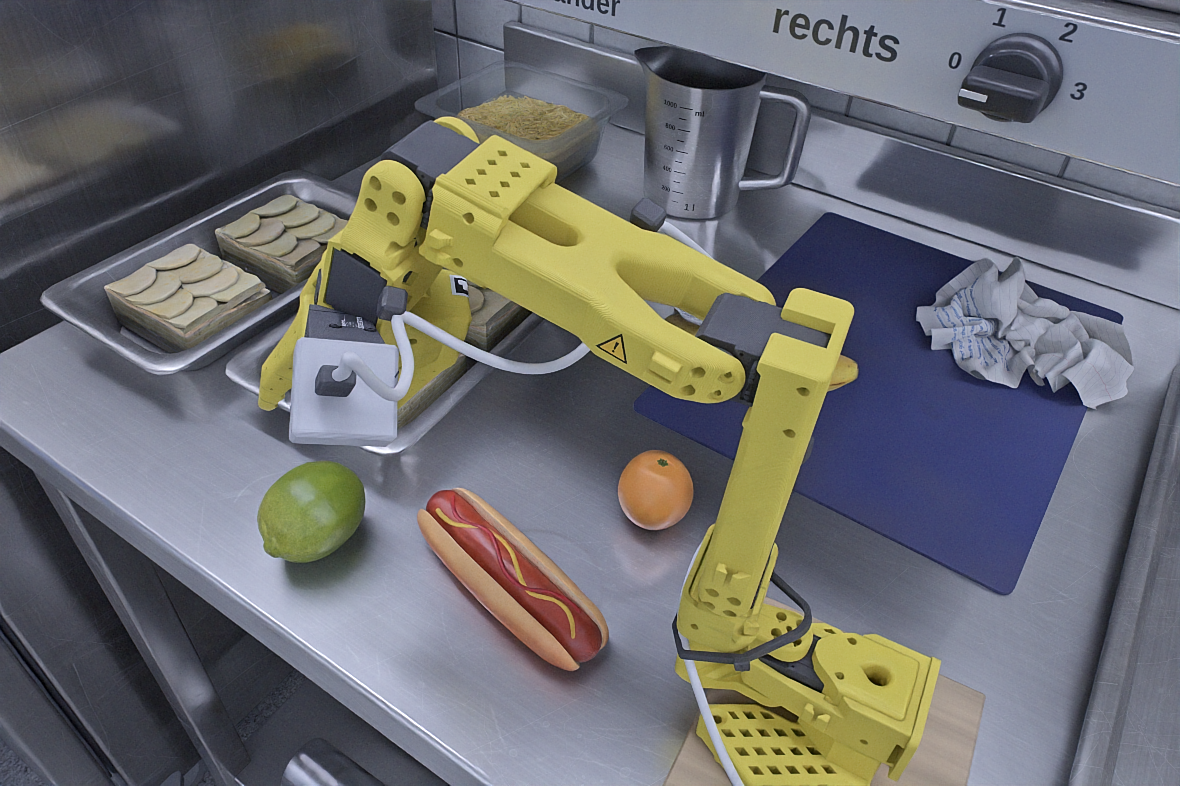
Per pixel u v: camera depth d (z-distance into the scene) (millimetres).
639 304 307
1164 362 715
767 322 316
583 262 313
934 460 617
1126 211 750
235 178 852
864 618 520
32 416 621
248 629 533
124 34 705
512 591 495
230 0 772
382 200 315
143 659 1014
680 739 460
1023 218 803
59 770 977
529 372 349
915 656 413
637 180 912
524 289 315
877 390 672
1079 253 792
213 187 835
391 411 312
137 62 724
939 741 455
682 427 633
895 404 660
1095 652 509
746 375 312
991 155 817
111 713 1005
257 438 613
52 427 614
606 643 484
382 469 595
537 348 699
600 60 969
